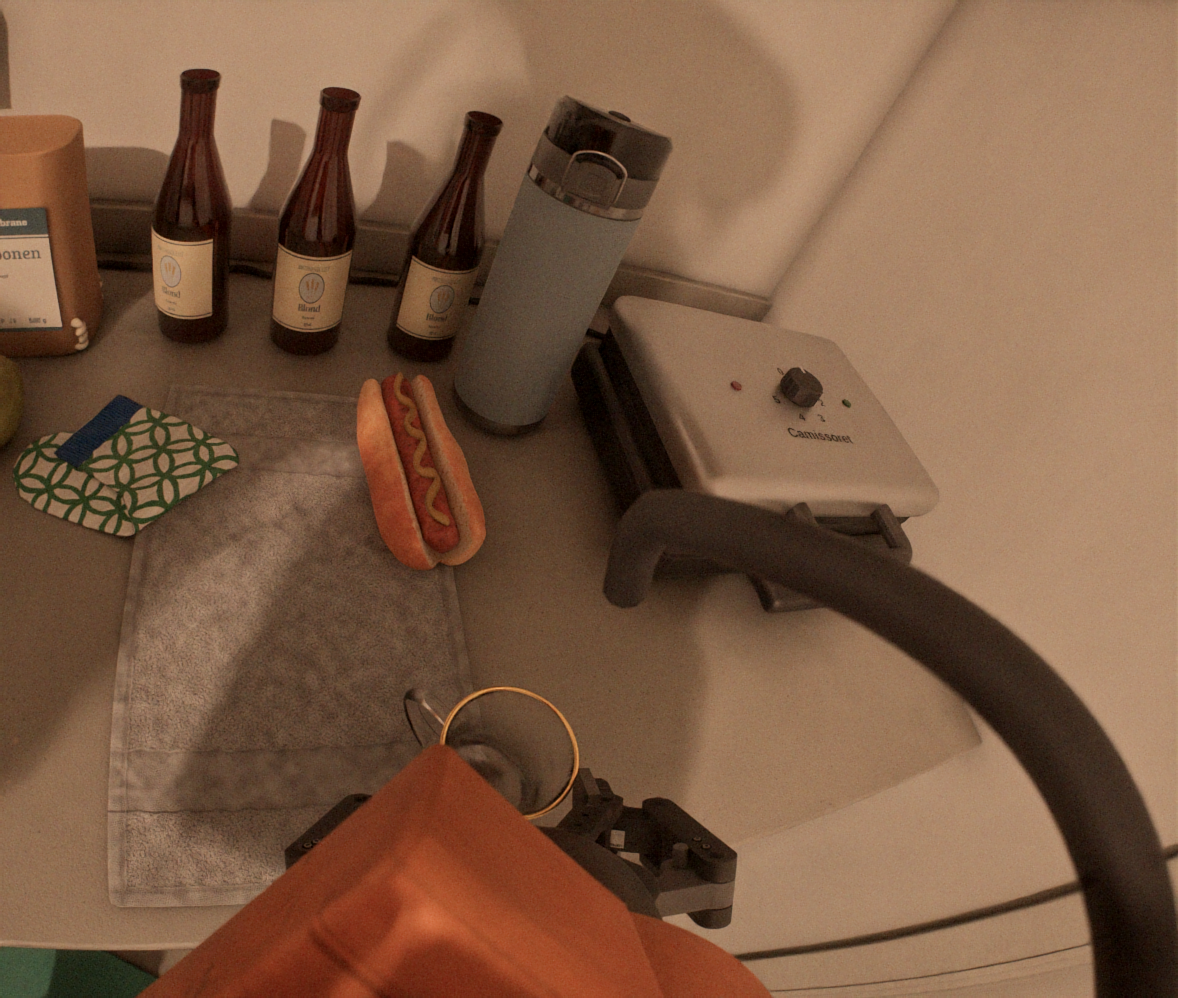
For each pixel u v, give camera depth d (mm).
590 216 359
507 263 399
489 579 414
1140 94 337
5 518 299
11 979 595
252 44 389
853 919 584
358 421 417
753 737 408
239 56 393
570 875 71
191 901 227
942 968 462
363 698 327
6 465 318
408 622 367
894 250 587
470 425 498
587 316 429
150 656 291
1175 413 349
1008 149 457
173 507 351
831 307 669
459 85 471
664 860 198
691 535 69
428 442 414
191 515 353
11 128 294
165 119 410
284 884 67
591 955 54
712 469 383
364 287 562
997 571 488
